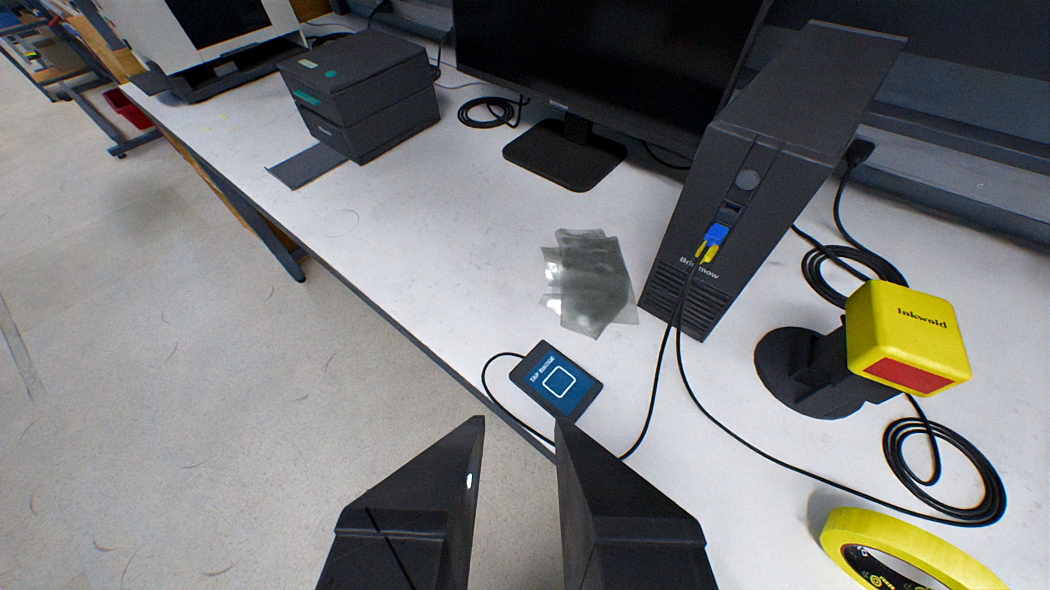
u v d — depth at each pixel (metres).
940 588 0.347
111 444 1.346
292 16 1.023
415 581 0.078
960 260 0.576
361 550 0.082
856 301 0.365
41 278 1.844
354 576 0.078
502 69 0.709
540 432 0.444
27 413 1.427
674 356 0.496
